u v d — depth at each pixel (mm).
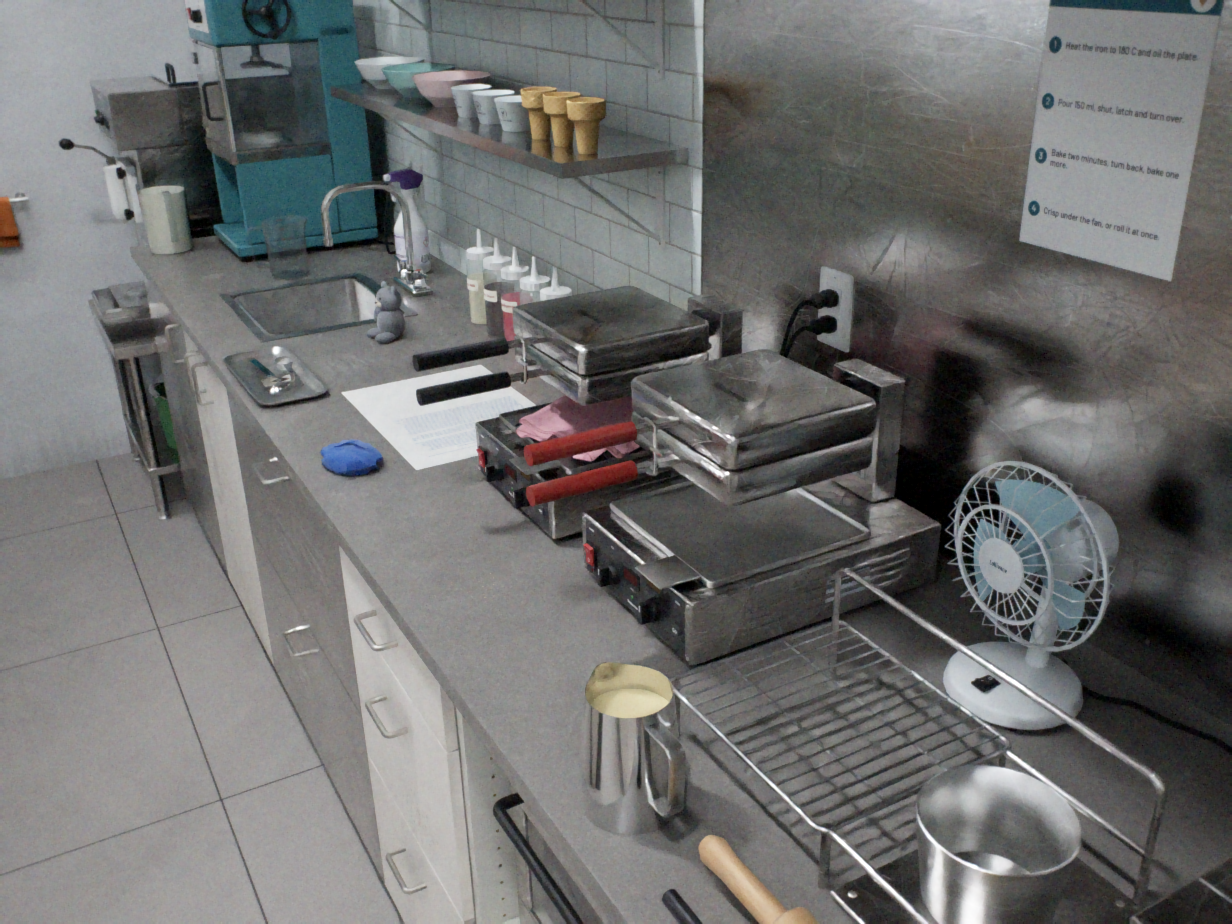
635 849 1135
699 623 1371
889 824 1159
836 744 1158
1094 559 1175
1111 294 1299
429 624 1511
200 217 3586
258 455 2353
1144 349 1277
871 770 1233
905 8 1475
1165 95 1187
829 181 1680
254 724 2792
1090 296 1324
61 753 2708
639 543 1491
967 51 1402
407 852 1933
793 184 1754
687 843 1141
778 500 1586
